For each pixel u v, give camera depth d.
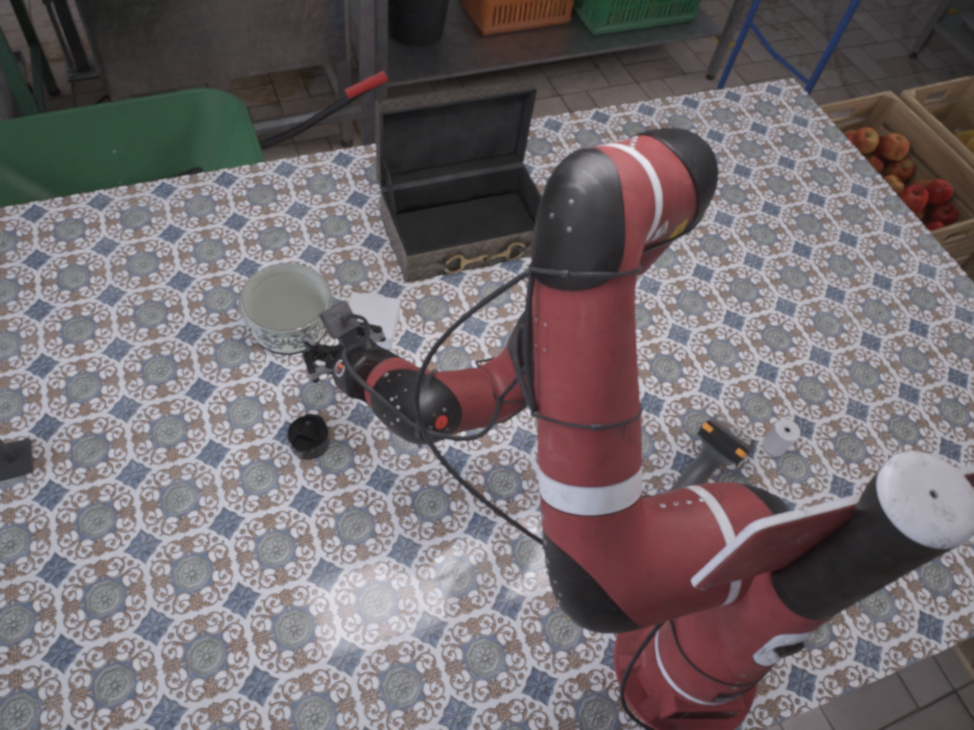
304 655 1.056
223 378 1.291
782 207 1.659
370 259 1.467
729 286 1.514
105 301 1.357
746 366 1.407
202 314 1.360
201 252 1.439
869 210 1.681
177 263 1.419
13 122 1.992
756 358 1.419
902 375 1.429
